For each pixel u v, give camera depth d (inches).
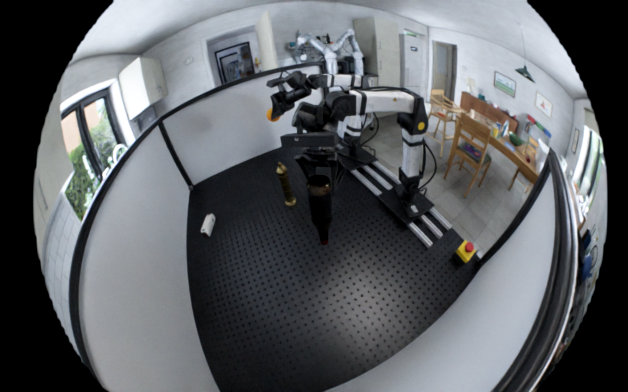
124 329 5.11
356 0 64.98
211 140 38.87
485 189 68.97
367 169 37.87
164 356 8.07
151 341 7.89
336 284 23.06
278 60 91.40
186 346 13.07
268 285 23.61
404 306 19.47
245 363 15.29
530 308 2.19
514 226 13.39
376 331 17.84
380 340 16.89
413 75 109.10
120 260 9.67
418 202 29.90
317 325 19.32
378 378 9.74
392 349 15.70
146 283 12.91
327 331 19.02
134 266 11.94
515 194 62.80
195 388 7.95
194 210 35.81
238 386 12.40
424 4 45.09
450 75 157.33
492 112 89.64
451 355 5.53
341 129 83.61
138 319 8.13
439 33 94.79
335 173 17.86
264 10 61.31
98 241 6.68
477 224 56.62
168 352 9.19
